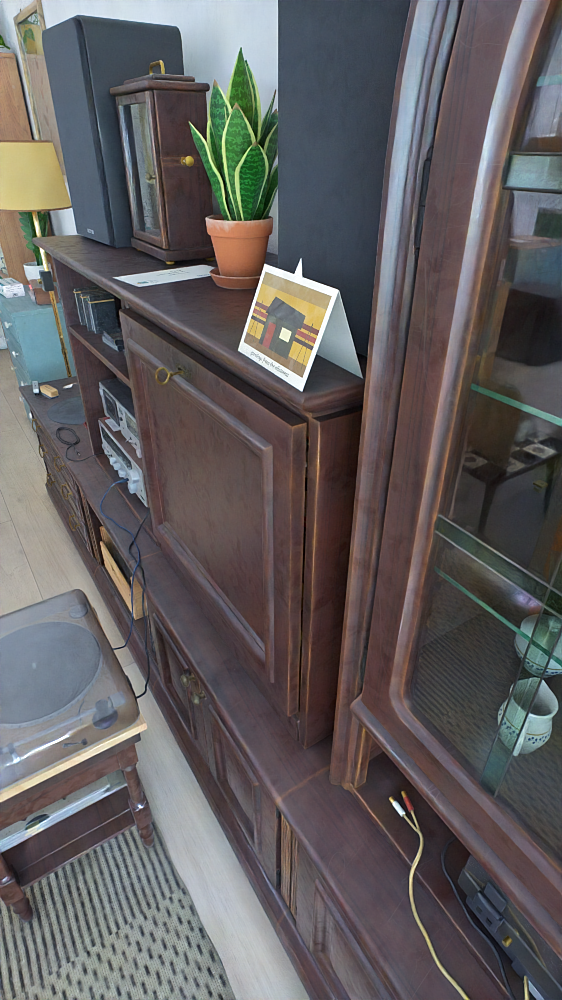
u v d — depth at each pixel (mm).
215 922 1290
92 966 1215
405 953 769
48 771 1019
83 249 1400
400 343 530
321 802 943
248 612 1030
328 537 769
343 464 715
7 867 1168
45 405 2345
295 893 1135
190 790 1551
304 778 979
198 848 1424
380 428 589
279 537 793
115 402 1690
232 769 1236
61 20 2155
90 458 1957
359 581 709
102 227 1413
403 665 686
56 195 2350
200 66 1423
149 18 1572
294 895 1143
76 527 2352
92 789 1244
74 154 1410
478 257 427
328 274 707
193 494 1100
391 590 646
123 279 1099
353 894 828
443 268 448
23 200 2286
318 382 637
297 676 938
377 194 597
